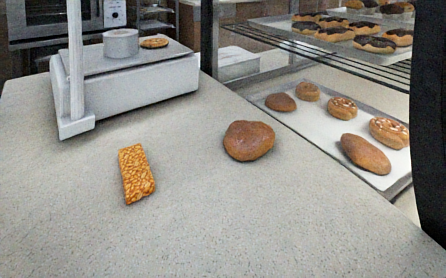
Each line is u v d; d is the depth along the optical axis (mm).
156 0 3262
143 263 392
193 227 422
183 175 507
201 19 993
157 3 3274
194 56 789
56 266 408
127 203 455
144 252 401
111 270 392
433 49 424
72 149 584
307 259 398
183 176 505
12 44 2010
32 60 2233
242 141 555
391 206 482
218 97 790
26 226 458
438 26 417
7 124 692
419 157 457
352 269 400
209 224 425
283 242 410
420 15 432
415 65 443
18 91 847
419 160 458
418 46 437
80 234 431
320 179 509
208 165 531
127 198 454
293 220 436
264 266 387
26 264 419
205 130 636
